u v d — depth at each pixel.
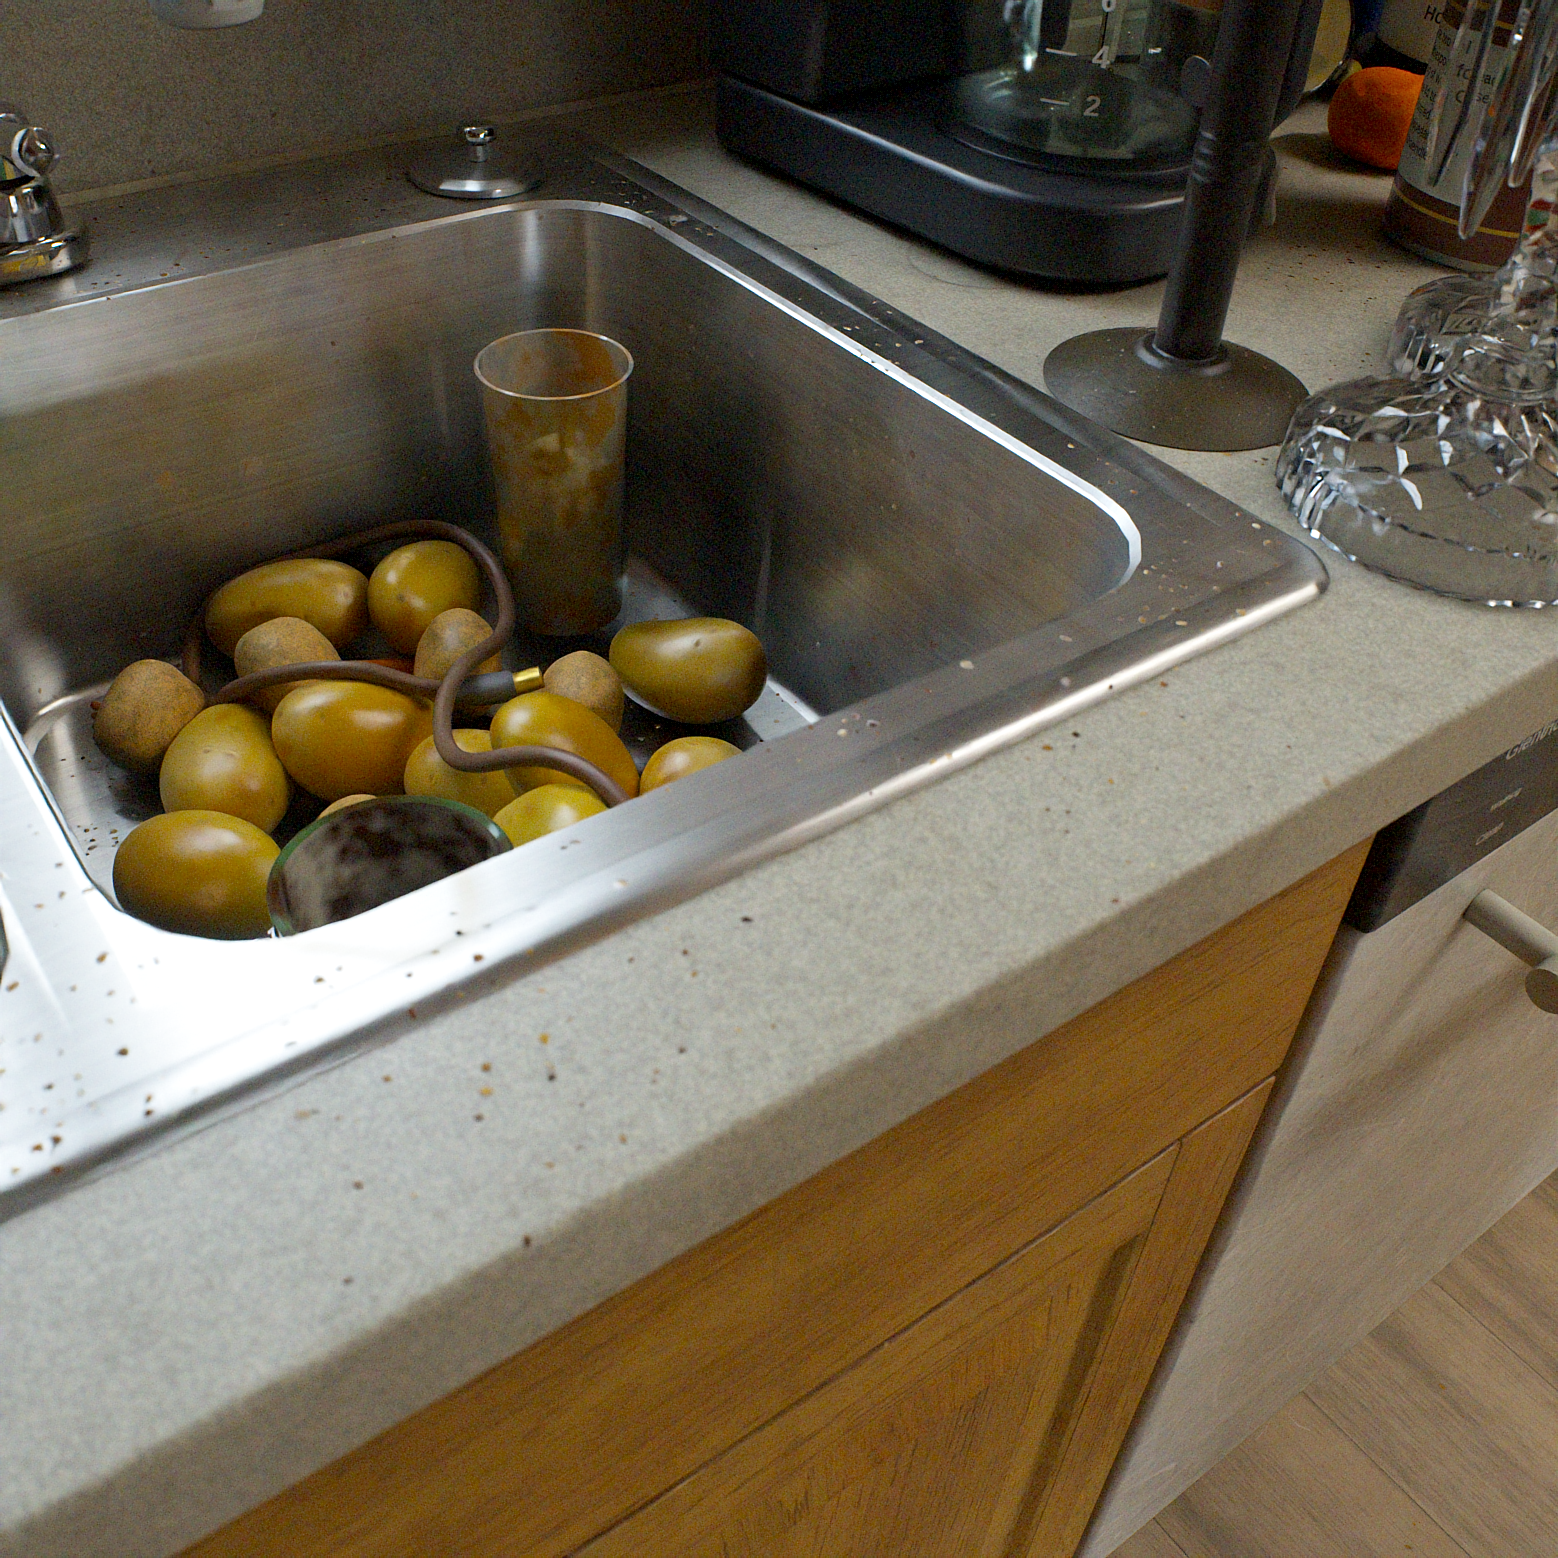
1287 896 0.518
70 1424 0.275
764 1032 0.354
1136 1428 0.884
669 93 0.877
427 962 0.361
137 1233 0.306
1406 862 0.582
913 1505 0.662
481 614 0.785
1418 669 0.477
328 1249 0.306
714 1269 0.414
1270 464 0.573
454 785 0.619
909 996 0.365
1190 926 0.423
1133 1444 0.895
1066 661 0.467
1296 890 0.520
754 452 0.709
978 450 0.588
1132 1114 0.545
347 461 0.745
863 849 0.403
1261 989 0.555
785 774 0.420
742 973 0.368
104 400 0.659
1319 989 0.635
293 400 0.712
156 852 0.579
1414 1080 0.802
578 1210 0.316
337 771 0.634
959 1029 0.371
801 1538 0.594
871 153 0.711
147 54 0.702
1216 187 0.555
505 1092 0.338
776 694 0.745
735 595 0.761
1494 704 0.474
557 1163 0.324
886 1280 0.492
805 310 0.652
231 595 0.707
